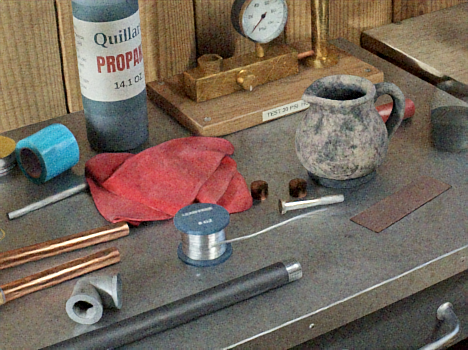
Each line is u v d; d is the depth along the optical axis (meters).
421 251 1.015
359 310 0.958
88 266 0.962
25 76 1.235
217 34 1.388
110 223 1.054
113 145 1.183
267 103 1.273
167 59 1.352
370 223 1.060
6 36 1.205
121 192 1.079
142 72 1.186
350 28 1.522
